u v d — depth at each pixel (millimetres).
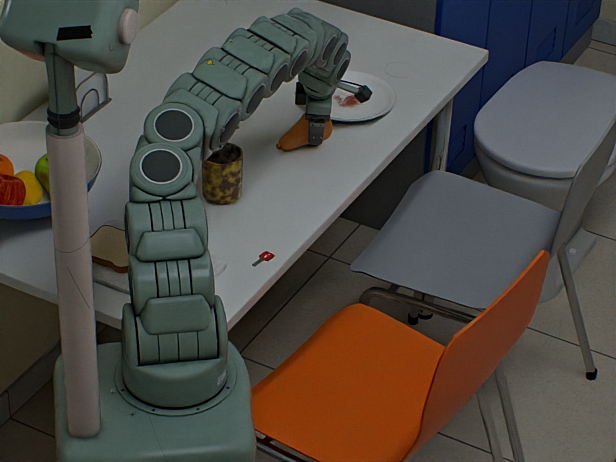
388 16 4142
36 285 3110
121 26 2254
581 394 4020
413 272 3618
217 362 2701
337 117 3568
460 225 3766
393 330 3462
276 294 4288
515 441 3661
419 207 3807
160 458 2645
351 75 3693
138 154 2709
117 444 2651
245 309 3093
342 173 3423
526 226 3777
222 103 2789
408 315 4201
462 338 2906
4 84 3476
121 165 3424
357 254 4429
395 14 4128
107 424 2684
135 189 2688
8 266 3153
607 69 5205
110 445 2648
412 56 3795
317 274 4357
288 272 4361
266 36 2938
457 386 3014
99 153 3284
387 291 3613
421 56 3796
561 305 4284
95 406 2632
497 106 4206
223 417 2704
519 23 4596
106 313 3053
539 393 4019
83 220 2422
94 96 3566
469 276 3625
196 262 2664
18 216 3164
